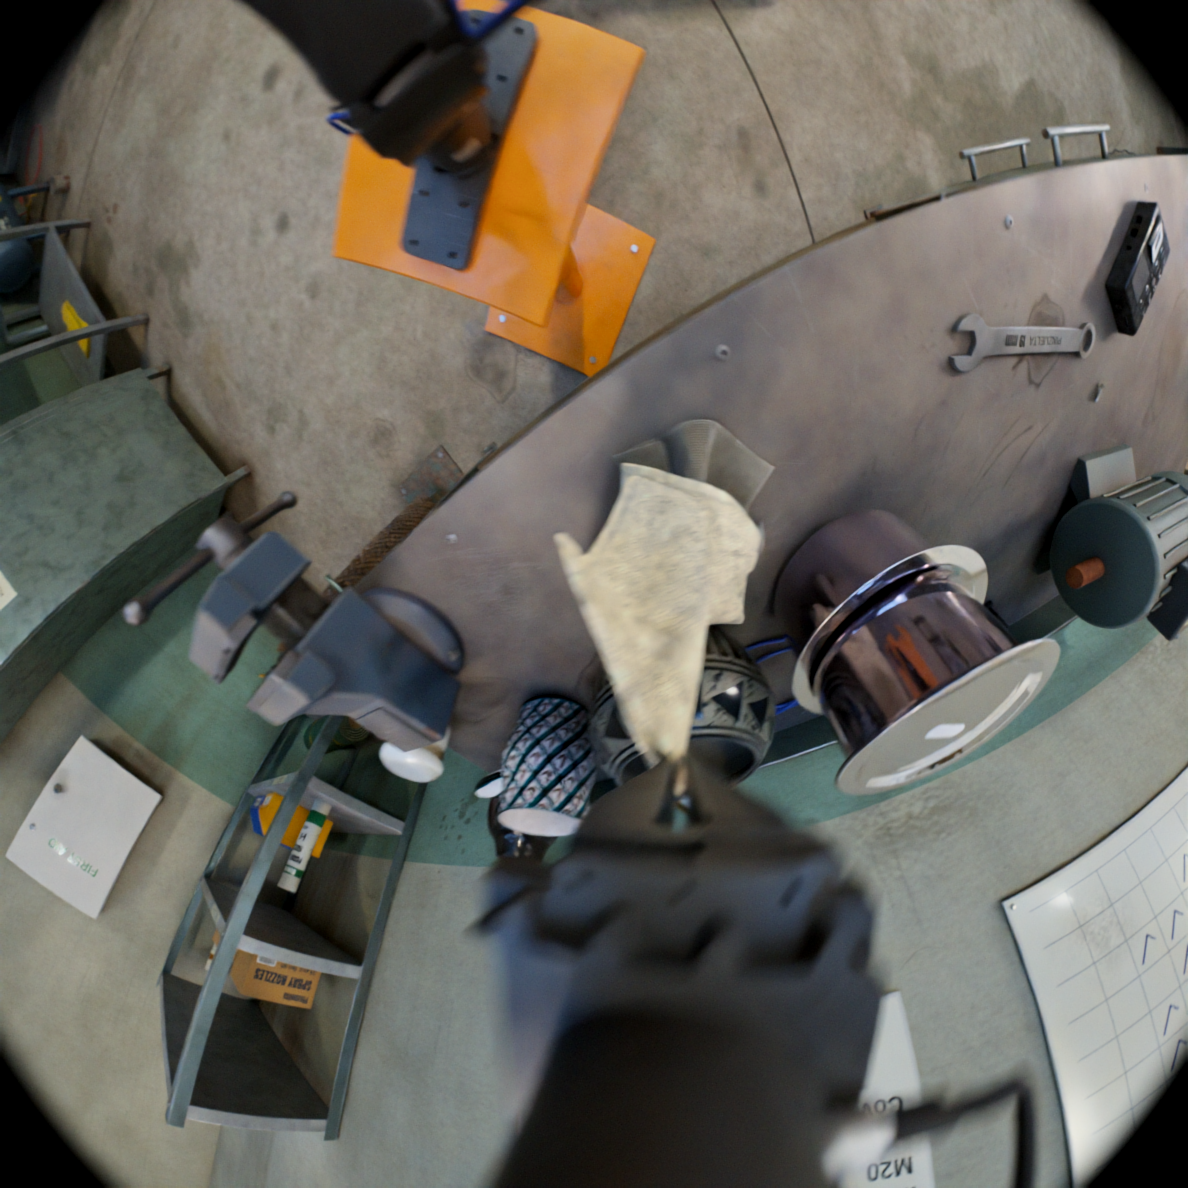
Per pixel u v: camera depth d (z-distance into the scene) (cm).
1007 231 10.5
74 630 47.3
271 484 116.4
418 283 78.0
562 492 26.9
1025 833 21.4
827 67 36.5
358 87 6.6
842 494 25.6
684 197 64.8
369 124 8.4
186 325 71.0
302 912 84.1
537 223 21.0
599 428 23.7
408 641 34.4
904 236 13.4
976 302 14.4
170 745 76.8
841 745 21.1
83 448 46.2
